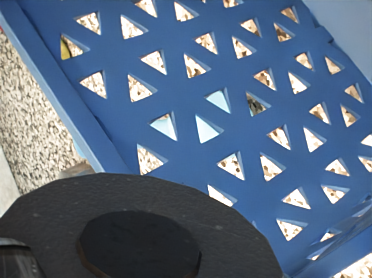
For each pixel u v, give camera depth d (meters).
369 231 0.093
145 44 0.166
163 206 0.055
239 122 0.167
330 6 0.203
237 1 0.195
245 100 0.173
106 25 0.164
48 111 0.378
